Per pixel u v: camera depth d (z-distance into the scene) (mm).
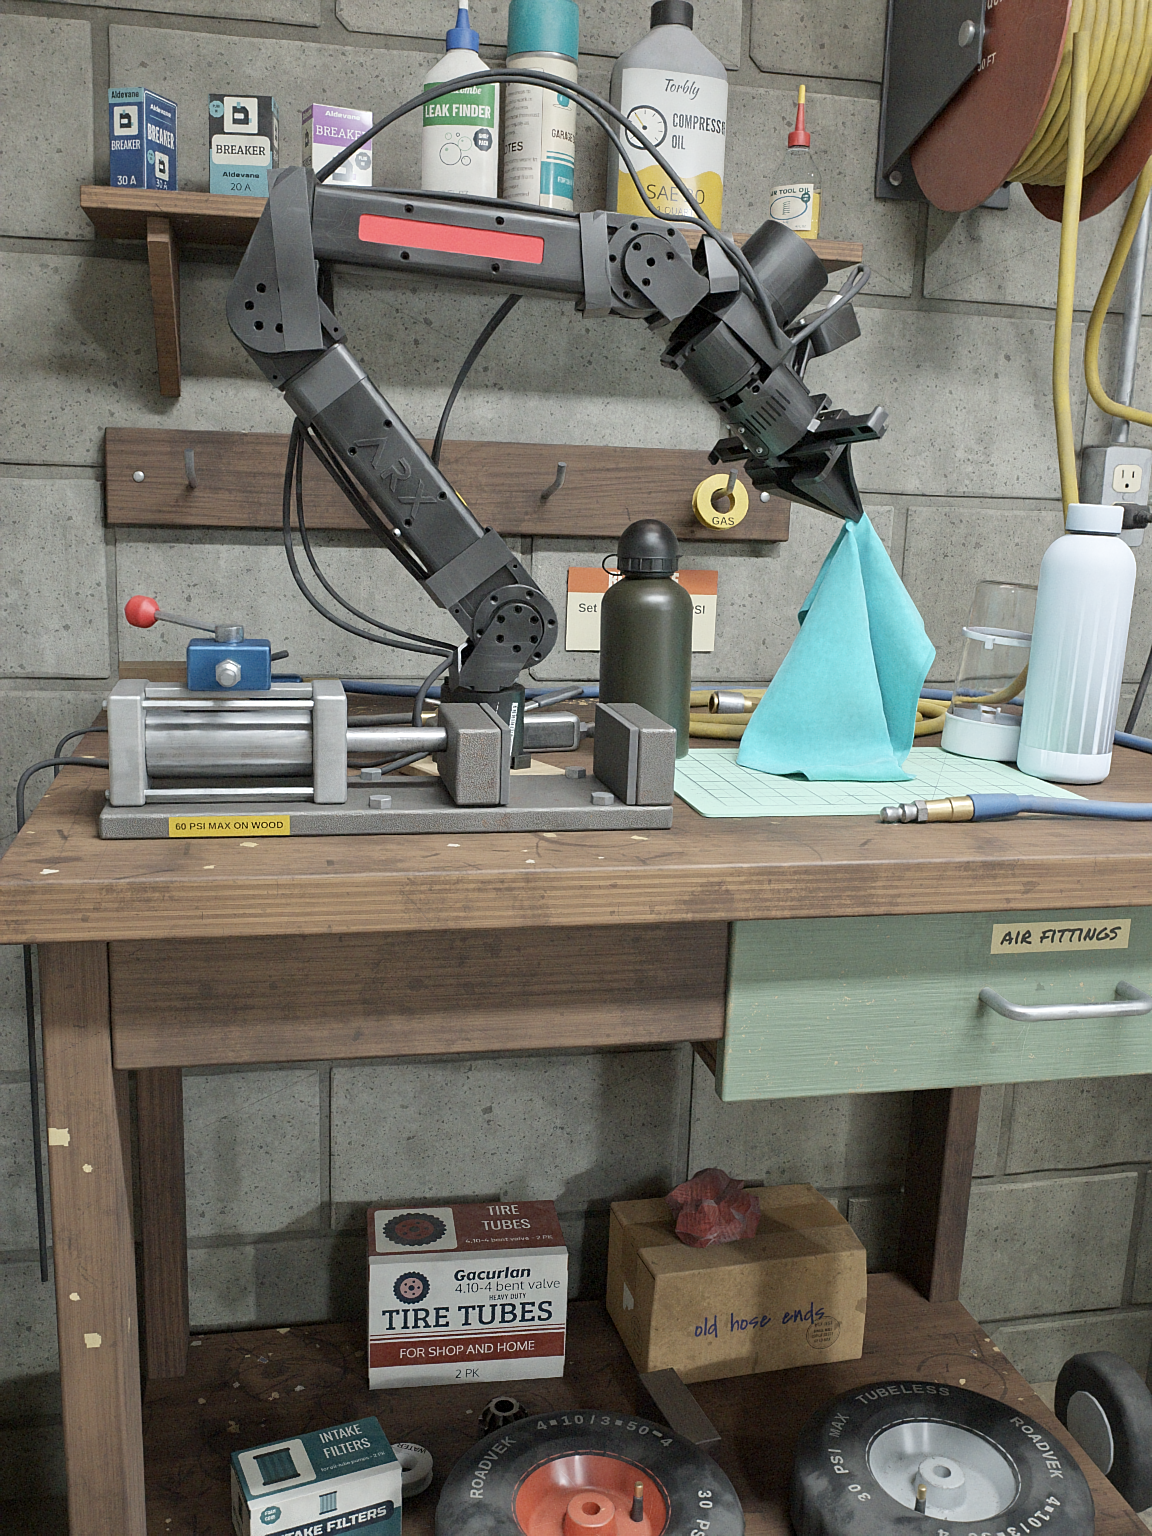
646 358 1404
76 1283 818
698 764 1086
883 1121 1648
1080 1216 1739
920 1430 1256
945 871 848
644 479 1408
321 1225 1529
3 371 1281
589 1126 1567
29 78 1235
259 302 896
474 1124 1537
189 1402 1357
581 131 1345
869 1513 1126
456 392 1121
